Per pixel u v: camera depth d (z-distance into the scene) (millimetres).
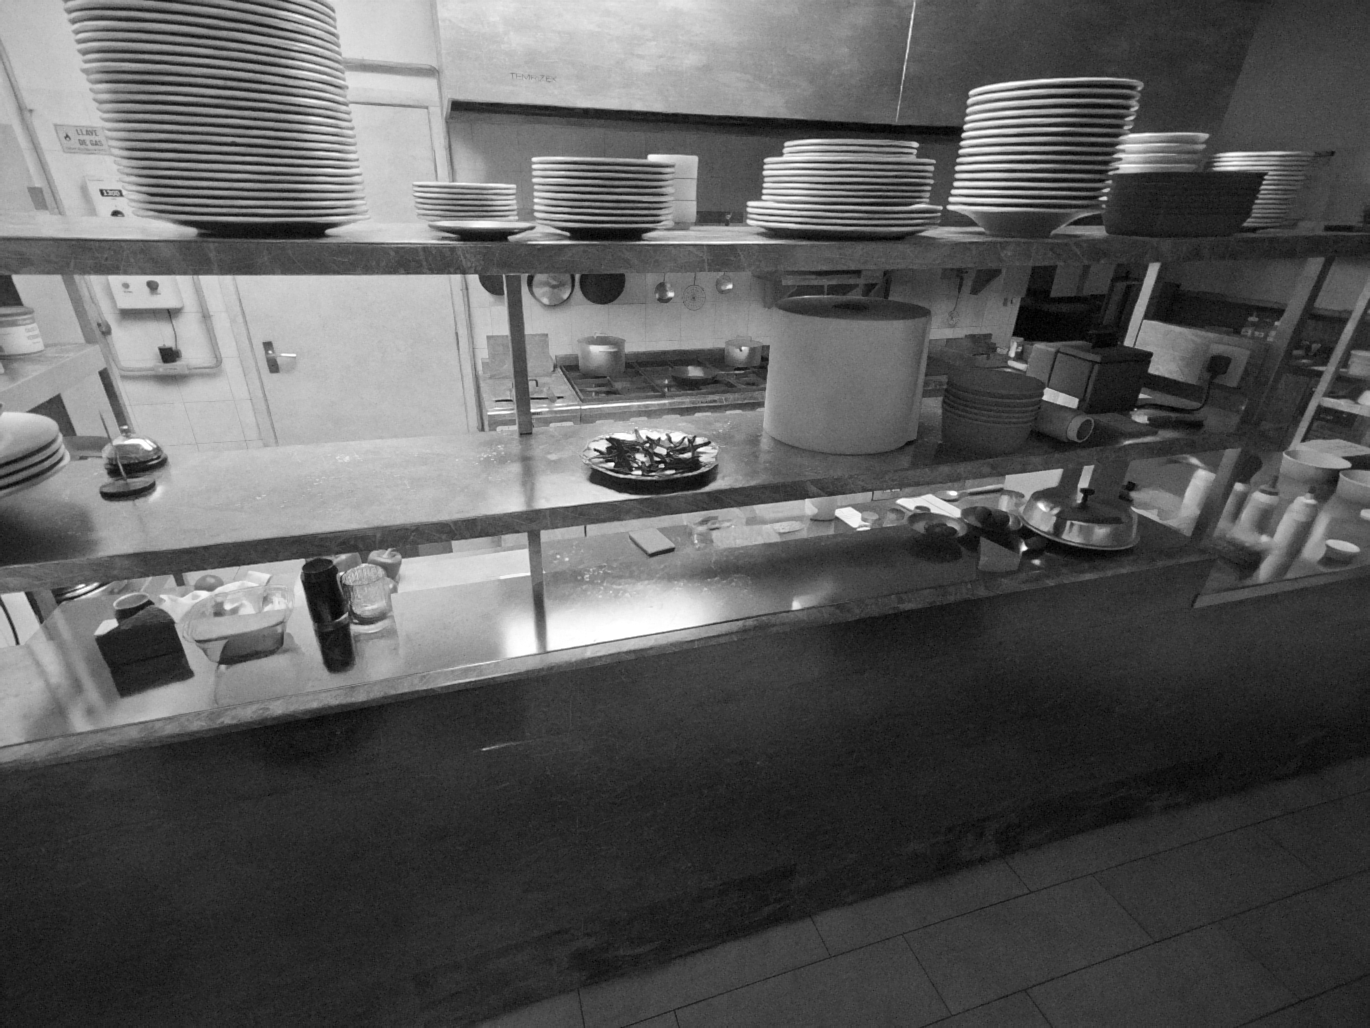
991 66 2588
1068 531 1628
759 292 3776
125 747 1028
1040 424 1401
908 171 1022
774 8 2286
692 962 1729
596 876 1485
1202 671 1869
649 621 1331
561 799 1355
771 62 2352
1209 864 2027
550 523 1069
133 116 748
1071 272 1645
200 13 716
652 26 2202
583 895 1499
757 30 2298
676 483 1154
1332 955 1805
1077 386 1545
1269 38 4616
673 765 1410
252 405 3259
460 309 3336
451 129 3026
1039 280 6521
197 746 1068
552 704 1245
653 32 2210
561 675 1223
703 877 1602
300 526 982
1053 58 2648
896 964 1738
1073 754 1858
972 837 1887
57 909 1118
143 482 1082
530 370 3373
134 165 777
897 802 1710
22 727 1053
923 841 1822
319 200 852
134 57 722
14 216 985
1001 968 1738
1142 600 1651
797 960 1739
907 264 1064
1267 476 2433
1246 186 1186
